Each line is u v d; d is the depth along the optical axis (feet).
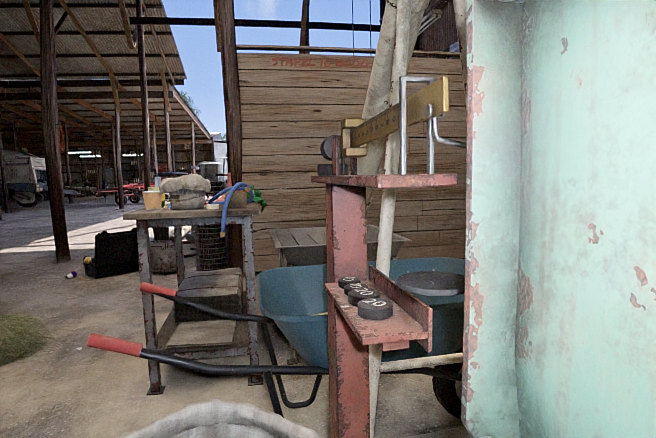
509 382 0.933
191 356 5.840
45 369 6.515
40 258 16.213
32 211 43.302
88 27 33.700
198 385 6.021
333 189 2.629
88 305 9.958
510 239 0.894
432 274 1.516
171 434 2.533
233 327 6.435
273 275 5.227
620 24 0.613
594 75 0.671
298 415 5.216
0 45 34.749
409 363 3.384
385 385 5.924
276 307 4.611
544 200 0.811
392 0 3.506
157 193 6.047
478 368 0.913
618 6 0.613
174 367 6.611
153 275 13.028
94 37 35.283
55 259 15.956
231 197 5.812
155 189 6.267
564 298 0.766
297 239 8.402
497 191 0.876
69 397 5.657
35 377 6.235
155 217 5.431
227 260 13.334
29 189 44.905
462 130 13.424
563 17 0.730
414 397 5.573
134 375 6.336
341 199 2.642
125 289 11.401
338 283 2.478
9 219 34.287
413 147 13.173
